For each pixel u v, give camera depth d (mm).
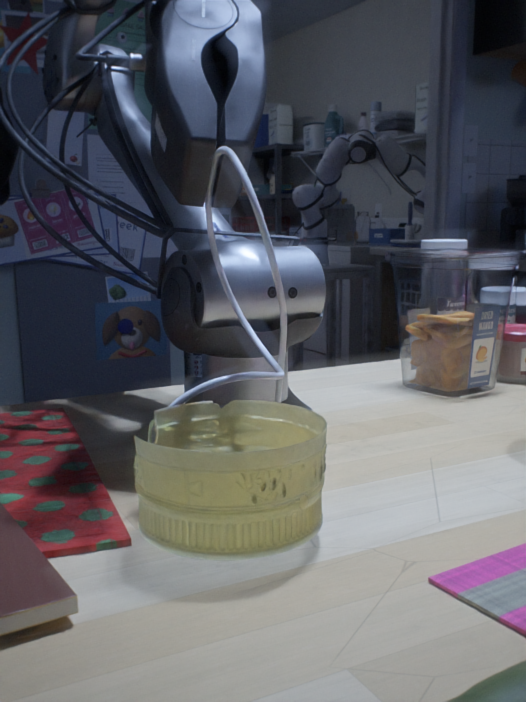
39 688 257
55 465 476
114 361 1816
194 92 435
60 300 1730
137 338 1832
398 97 4609
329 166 3422
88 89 731
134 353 1835
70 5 677
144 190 556
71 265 1728
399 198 4701
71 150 1674
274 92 5937
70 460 486
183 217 586
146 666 269
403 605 309
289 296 543
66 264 1722
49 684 259
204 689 255
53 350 1743
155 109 469
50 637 288
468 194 2921
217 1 468
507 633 287
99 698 251
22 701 250
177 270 522
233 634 289
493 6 2698
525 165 3030
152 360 1861
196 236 572
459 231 2936
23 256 1666
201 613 304
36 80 1623
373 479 457
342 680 259
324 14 5111
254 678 261
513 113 2957
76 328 1759
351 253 3943
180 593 321
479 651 276
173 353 1897
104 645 282
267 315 540
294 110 5699
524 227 2762
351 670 265
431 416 599
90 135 1695
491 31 2719
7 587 301
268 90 6018
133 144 648
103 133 684
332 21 5141
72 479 450
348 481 454
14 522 365
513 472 467
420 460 491
